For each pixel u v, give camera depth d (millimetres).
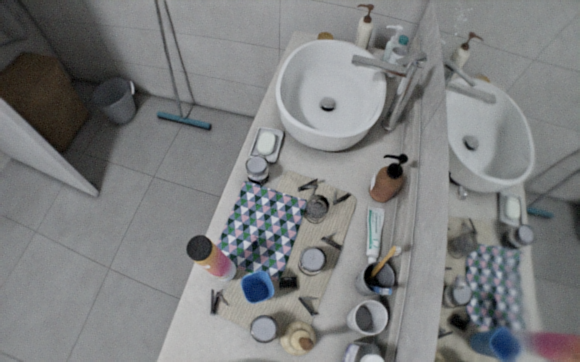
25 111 1440
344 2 1132
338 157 895
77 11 1536
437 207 578
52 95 1599
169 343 629
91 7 1486
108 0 1417
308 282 710
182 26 1470
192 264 1498
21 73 1476
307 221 790
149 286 1429
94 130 1927
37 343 1244
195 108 2022
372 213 800
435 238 545
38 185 1700
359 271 726
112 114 1822
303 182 848
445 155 602
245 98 1842
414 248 641
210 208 1659
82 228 1569
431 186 642
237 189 838
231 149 1857
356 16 1170
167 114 1936
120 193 1691
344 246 760
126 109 1861
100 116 1990
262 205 812
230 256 741
